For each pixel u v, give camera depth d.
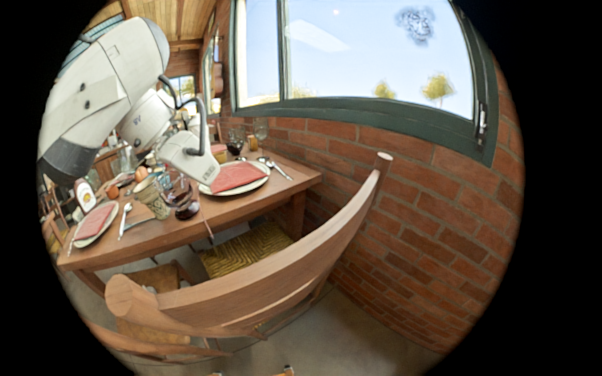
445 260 0.204
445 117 0.183
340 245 0.131
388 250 0.409
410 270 0.322
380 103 0.332
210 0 0.982
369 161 0.418
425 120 0.234
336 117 0.471
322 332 0.468
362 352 0.287
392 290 0.389
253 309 0.091
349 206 0.130
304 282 0.116
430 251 0.260
